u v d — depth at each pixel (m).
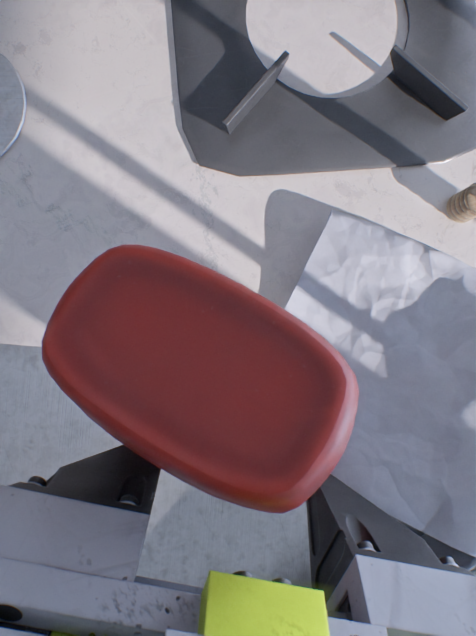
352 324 0.286
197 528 0.295
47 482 0.140
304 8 0.306
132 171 0.299
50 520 0.119
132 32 0.301
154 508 0.294
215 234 0.300
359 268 0.284
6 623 0.103
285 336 0.108
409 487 0.255
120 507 0.130
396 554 0.140
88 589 0.105
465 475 0.251
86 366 0.108
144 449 0.104
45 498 0.124
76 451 0.293
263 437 0.102
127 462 0.158
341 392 0.103
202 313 0.111
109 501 0.132
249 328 0.110
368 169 0.305
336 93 0.305
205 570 0.294
